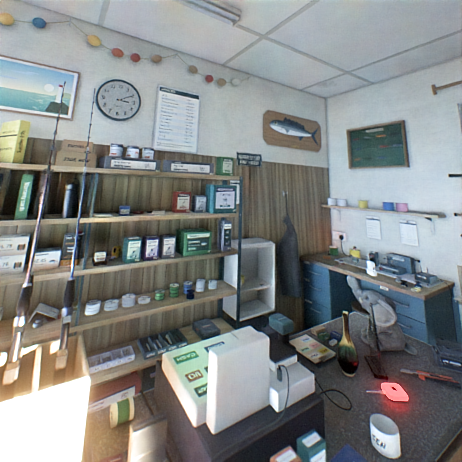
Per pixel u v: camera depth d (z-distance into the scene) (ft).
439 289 7.005
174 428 2.377
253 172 9.336
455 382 3.176
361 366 3.463
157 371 2.852
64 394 1.926
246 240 8.399
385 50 8.026
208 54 8.638
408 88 9.356
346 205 10.416
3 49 5.981
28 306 2.220
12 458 1.734
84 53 6.904
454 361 3.444
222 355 2.199
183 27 7.199
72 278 2.450
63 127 6.387
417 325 6.644
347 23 6.789
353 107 11.057
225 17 6.477
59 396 1.909
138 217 6.075
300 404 2.390
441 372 3.404
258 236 9.025
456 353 3.428
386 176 9.564
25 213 5.075
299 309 9.506
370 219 9.791
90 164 5.911
